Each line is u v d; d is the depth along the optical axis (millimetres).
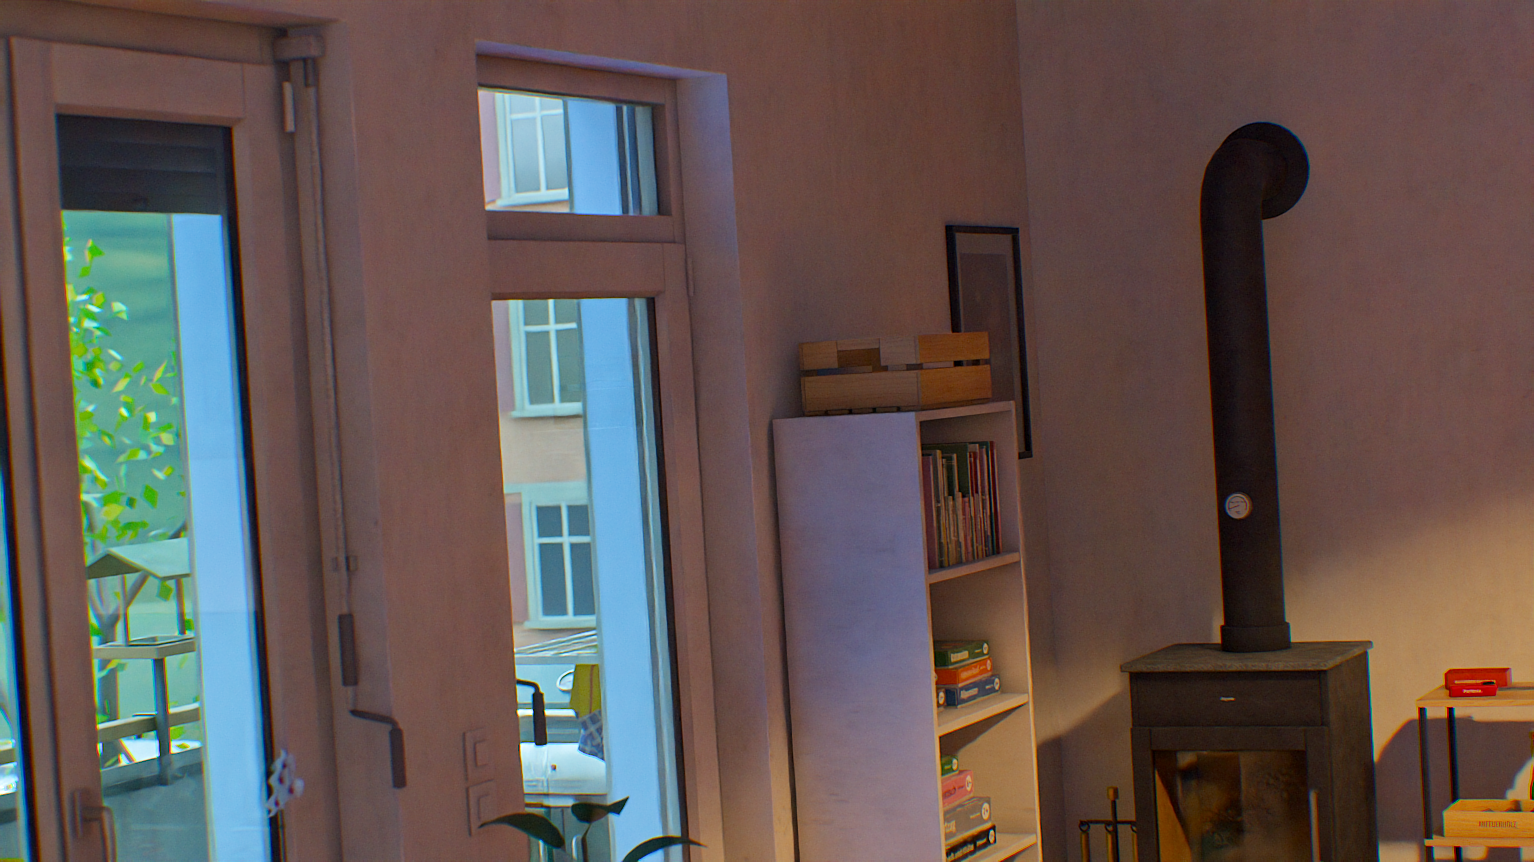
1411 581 7110
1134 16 7355
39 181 4097
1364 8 7090
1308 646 6954
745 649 5981
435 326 4875
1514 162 6946
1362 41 7097
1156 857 6822
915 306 6786
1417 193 7055
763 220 6058
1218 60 7263
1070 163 7452
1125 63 7372
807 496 5988
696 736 5892
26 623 4074
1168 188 7338
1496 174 6967
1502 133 6955
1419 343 7072
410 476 4783
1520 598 6992
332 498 4736
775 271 6100
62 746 4087
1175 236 7336
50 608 4083
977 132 7204
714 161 5956
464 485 4935
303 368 4724
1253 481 6898
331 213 4709
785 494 6010
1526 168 6934
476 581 4956
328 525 4742
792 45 6230
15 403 4067
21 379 4067
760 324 6021
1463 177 7003
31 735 4078
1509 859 7035
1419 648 7109
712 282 5972
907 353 5969
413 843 4739
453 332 4926
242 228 4585
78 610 4133
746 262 5975
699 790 5892
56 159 4155
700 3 5837
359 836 4746
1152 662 6830
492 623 4997
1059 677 7537
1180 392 7351
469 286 4980
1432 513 7078
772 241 6093
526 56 5366
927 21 6938
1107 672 7477
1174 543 7379
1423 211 7051
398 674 4723
